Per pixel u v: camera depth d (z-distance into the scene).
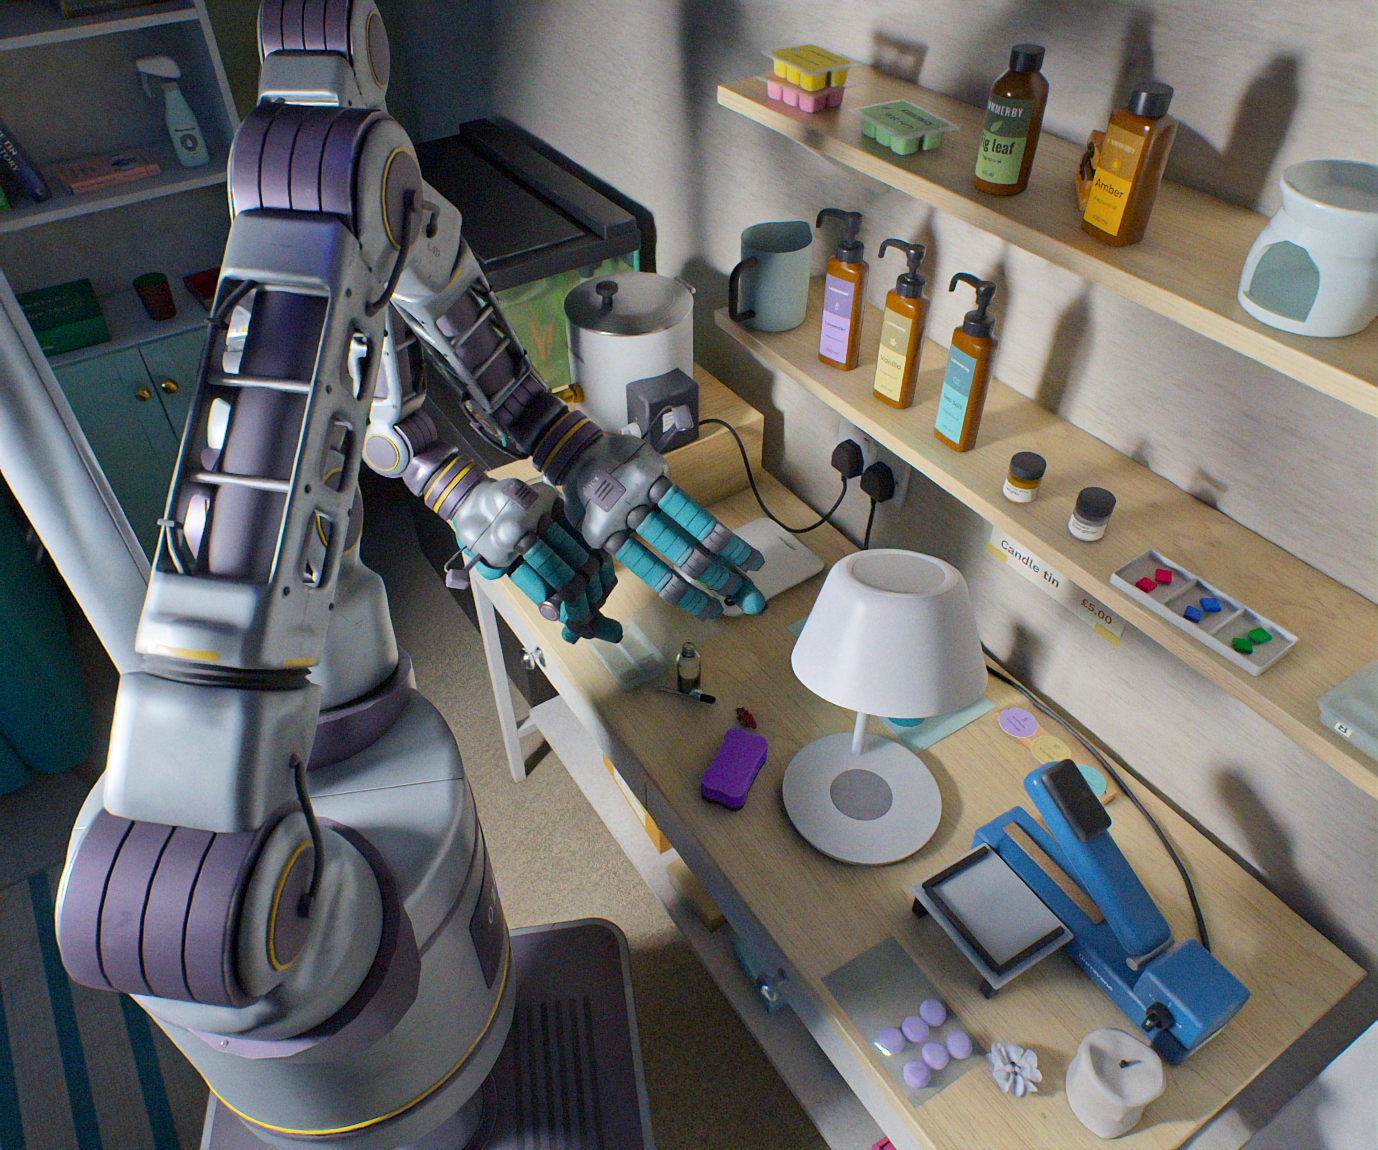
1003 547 1.305
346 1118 0.989
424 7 2.241
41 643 1.964
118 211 2.283
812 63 1.055
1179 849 1.165
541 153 2.022
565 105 1.859
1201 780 1.174
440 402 1.959
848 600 0.966
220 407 0.900
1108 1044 0.940
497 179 1.867
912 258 1.048
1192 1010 0.937
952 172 0.949
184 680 0.608
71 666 2.154
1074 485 1.050
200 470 0.645
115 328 2.243
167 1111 1.717
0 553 1.947
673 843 1.319
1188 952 0.978
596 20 1.657
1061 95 0.989
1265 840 1.128
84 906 0.588
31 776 2.065
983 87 1.063
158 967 0.592
